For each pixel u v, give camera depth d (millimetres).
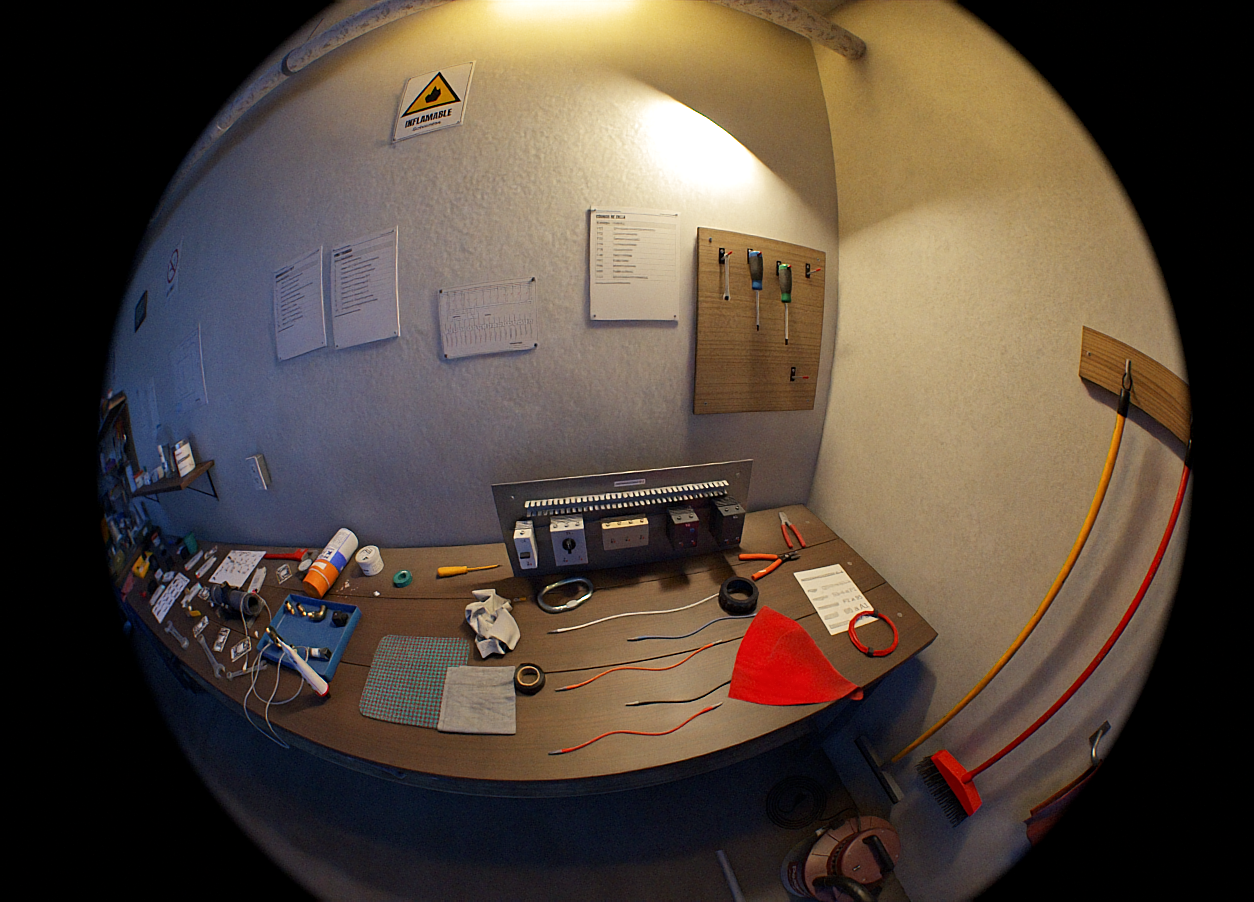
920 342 598
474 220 586
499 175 553
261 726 386
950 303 486
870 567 769
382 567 736
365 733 321
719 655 581
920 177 423
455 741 374
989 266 354
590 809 749
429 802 621
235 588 402
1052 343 259
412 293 615
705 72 499
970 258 394
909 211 503
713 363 836
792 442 1010
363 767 537
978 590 455
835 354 911
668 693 508
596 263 694
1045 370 289
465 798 692
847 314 826
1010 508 395
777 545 893
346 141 355
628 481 740
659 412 876
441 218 561
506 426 799
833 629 604
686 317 792
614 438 876
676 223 689
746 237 718
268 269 421
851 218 697
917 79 233
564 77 457
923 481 639
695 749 404
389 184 476
